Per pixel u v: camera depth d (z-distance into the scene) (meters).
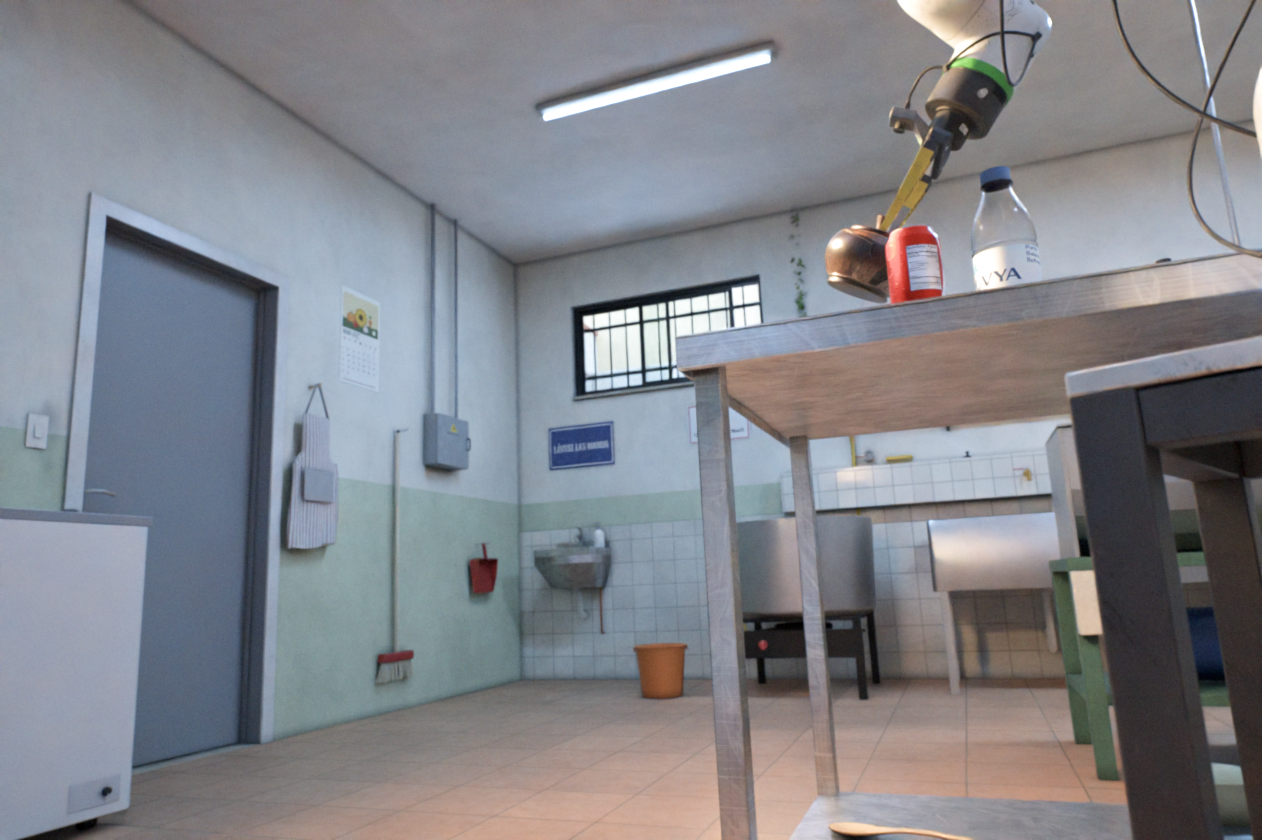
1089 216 4.967
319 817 2.359
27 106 2.988
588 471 5.876
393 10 3.548
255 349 4.006
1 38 2.928
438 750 3.298
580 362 6.123
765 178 5.178
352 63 3.887
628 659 5.541
